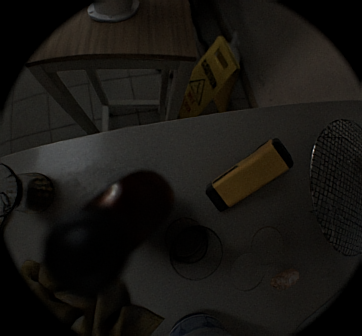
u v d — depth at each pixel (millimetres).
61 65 331
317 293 304
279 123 338
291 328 282
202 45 1378
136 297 241
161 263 256
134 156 271
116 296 213
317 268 311
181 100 545
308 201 327
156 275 252
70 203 242
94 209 58
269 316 277
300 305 293
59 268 52
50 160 244
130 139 274
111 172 261
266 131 328
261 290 281
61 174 245
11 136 981
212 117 309
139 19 351
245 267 282
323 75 766
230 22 1320
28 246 219
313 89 847
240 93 1378
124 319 211
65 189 243
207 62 825
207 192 249
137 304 240
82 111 584
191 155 290
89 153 258
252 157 231
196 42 1370
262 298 280
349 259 334
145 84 1223
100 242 56
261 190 308
